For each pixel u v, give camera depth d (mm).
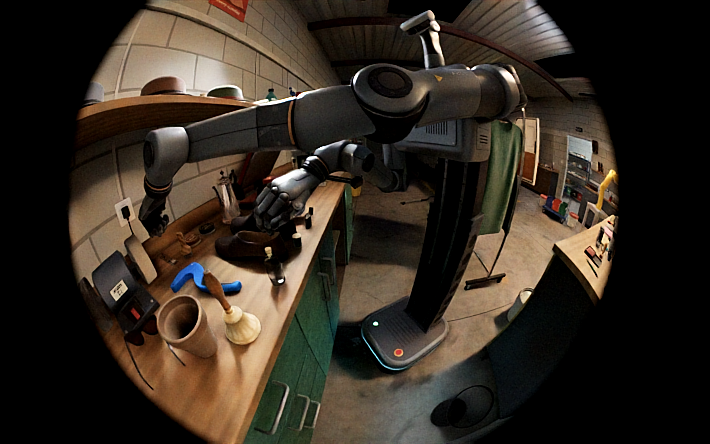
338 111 183
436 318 710
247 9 646
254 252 456
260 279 405
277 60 1269
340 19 1790
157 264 376
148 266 236
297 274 430
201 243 543
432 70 178
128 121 199
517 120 2255
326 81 3374
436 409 343
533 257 1221
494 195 1098
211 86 672
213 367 152
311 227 667
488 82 165
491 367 450
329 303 784
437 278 671
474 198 484
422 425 261
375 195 3668
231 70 788
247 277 407
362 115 188
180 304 199
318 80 2767
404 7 1348
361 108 183
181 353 146
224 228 664
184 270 361
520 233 1747
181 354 144
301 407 279
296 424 203
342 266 1580
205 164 749
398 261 1736
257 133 205
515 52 1271
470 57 2378
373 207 3096
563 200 2453
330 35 2415
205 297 314
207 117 628
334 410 461
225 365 167
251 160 772
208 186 784
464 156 330
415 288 819
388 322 854
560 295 204
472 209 497
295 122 183
